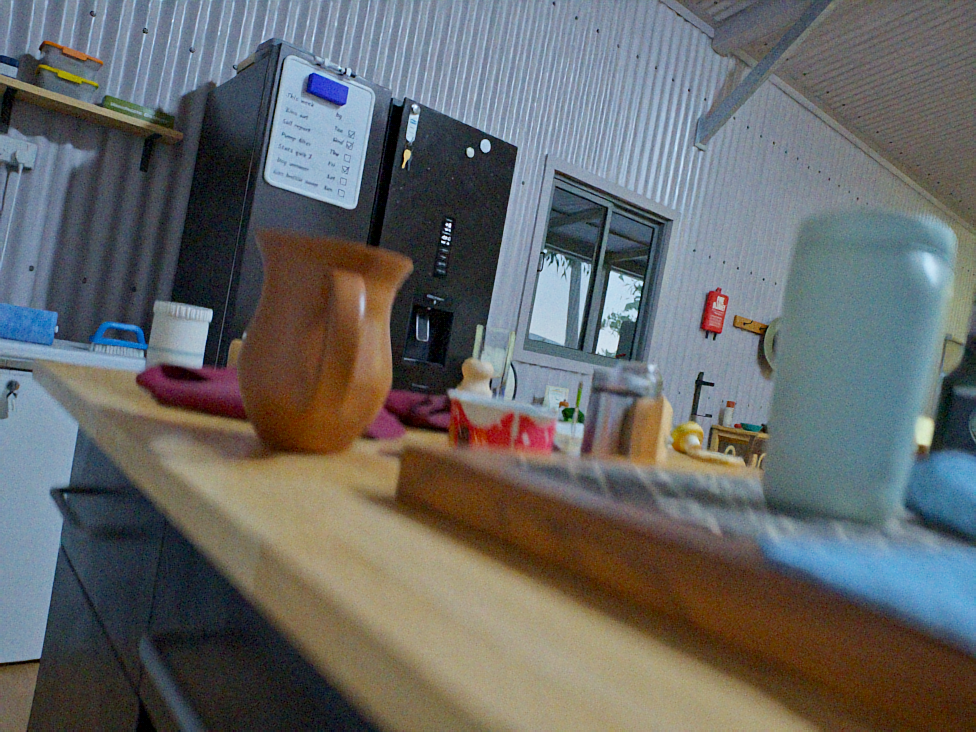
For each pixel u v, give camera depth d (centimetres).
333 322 39.5
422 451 36.5
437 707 17.3
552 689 18.0
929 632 18.5
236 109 220.8
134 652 53.3
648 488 35.7
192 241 237.8
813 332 35.6
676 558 24.5
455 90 313.0
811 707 19.6
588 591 27.0
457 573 26.4
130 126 227.4
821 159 504.0
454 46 312.0
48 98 210.2
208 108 244.7
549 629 22.2
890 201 579.8
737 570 22.8
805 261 36.6
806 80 462.7
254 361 44.4
